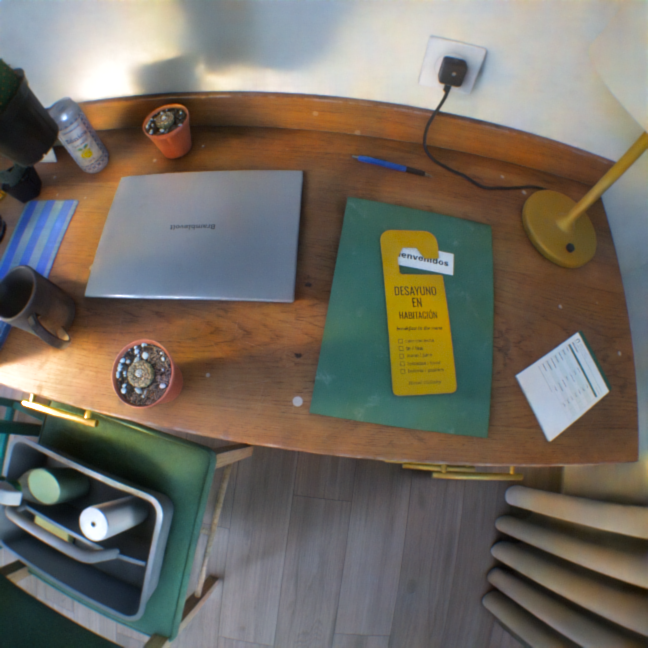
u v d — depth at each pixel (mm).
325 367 442
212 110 546
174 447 674
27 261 492
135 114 553
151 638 520
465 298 474
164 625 547
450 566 1001
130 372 366
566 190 556
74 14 352
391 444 419
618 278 501
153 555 502
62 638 393
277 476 1099
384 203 521
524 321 472
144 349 385
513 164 569
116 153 565
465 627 923
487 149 552
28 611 412
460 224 513
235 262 475
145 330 460
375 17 378
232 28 410
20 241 505
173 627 552
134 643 874
